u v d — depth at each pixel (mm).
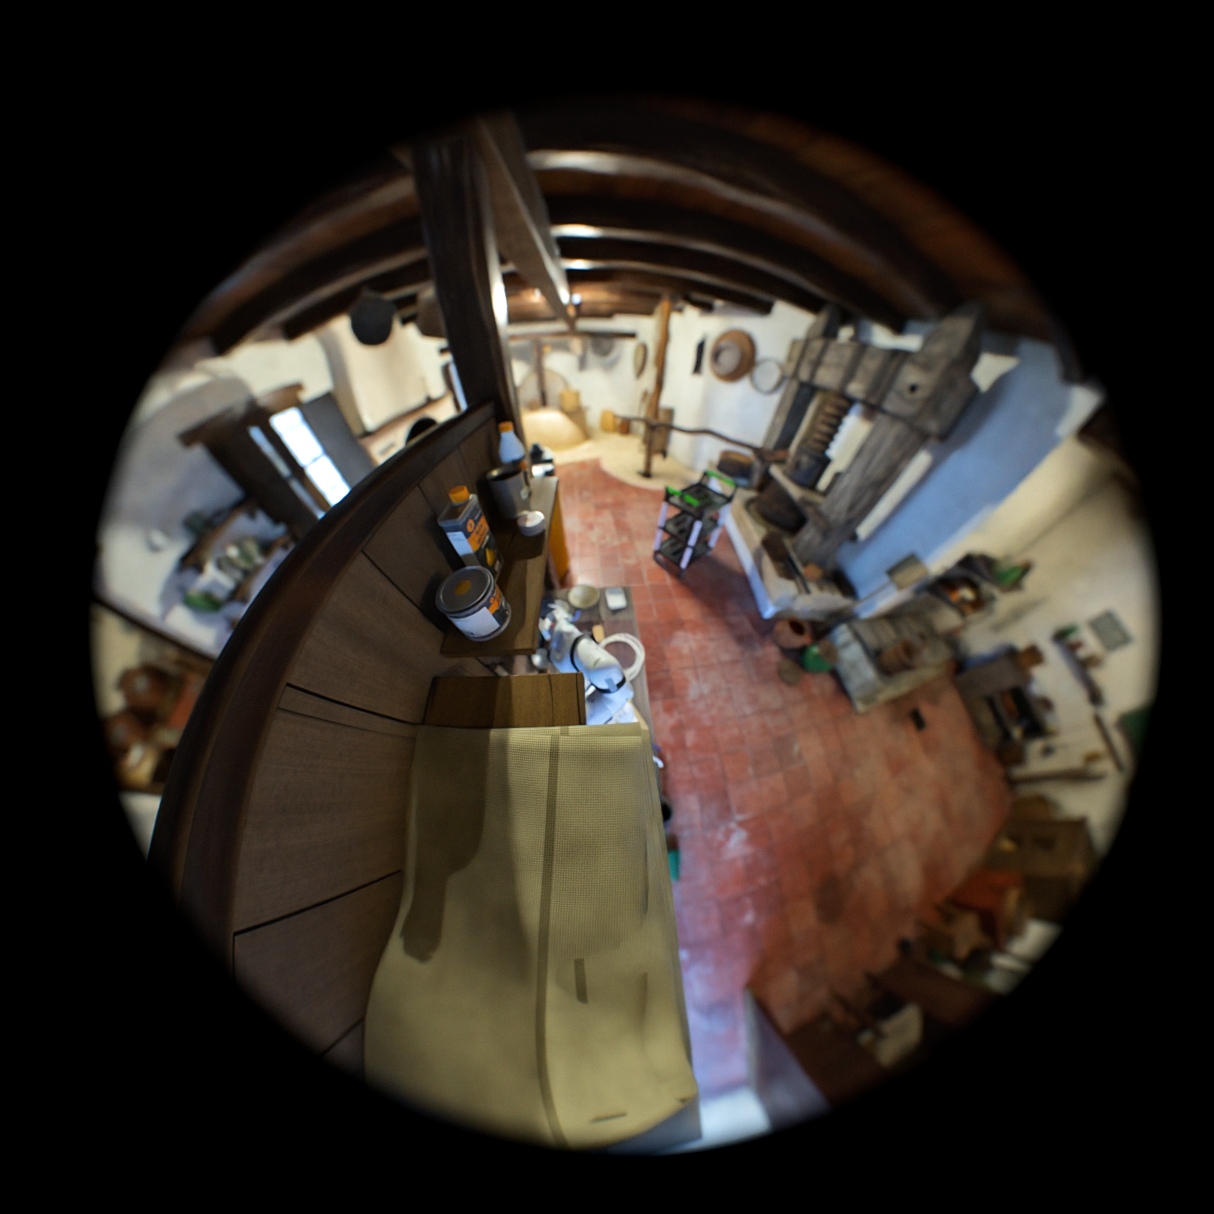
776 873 1087
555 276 856
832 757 1519
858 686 1716
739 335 2072
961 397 554
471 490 504
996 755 1223
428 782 259
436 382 2901
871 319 842
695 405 3382
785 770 1494
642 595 2400
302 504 1079
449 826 232
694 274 1091
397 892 162
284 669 117
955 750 1378
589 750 305
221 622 651
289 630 124
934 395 626
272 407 736
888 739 1551
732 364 2350
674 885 1094
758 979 670
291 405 880
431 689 343
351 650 203
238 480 659
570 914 184
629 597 1326
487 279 292
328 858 108
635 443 5045
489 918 171
